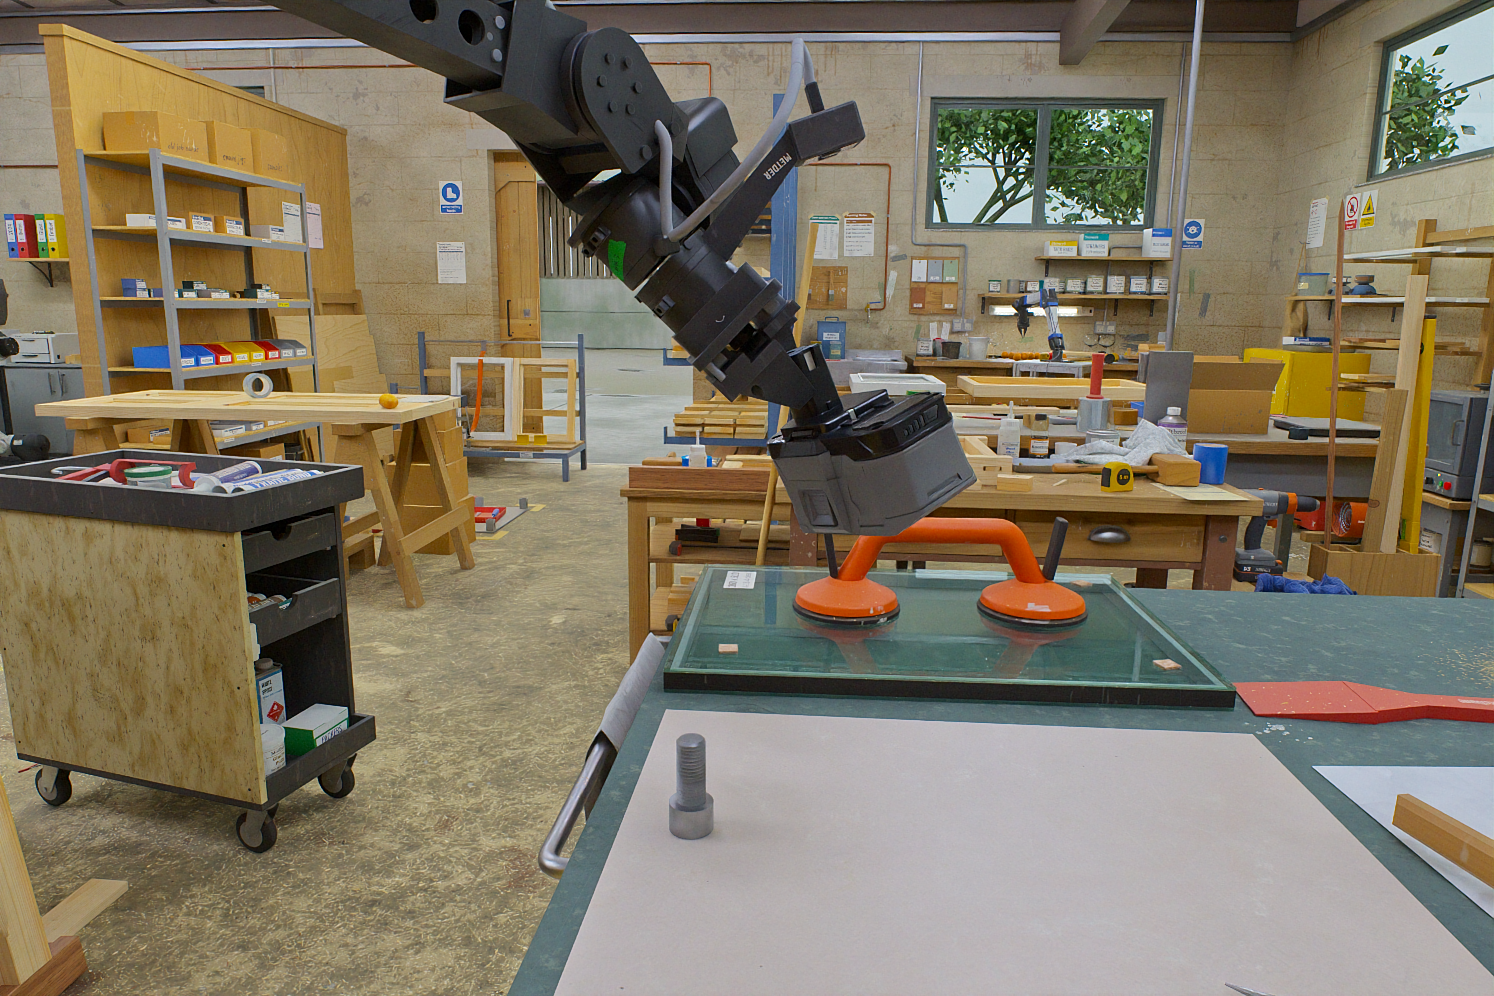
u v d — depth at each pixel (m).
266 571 2.326
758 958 0.509
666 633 3.194
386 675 3.113
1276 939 0.528
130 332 4.760
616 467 7.148
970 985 0.490
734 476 3.060
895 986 0.489
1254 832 0.638
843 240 6.738
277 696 2.301
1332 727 0.806
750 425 4.805
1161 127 6.480
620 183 0.564
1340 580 2.436
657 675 0.904
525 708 2.876
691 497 3.063
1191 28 6.226
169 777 2.062
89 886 1.928
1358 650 0.993
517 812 2.285
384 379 7.157
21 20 6.859
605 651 3.360
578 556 4.622
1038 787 0.697
